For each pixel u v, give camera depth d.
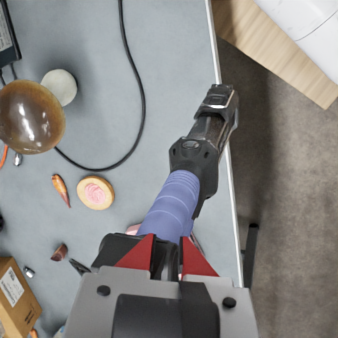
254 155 1.591
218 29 0.823
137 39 0.670
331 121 1.448
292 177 1.597
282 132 1.516
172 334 0.146
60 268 0.997
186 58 0.666
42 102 0.586
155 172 0.790
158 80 0.697
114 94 0.729
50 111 0.592
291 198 1.643
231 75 1.458
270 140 1.544
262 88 1.453
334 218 1.640
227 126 0.478
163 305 0.155
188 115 0.715
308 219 1.672
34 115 0.580
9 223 0.964
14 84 0.593
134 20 0.655
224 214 0.799
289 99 1.448
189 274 0.215
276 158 1.574
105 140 0.781
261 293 1.937
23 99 0.578
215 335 0.139
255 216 1.727
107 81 0.720
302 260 1.783
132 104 0.731
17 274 1.028
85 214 0.887
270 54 0.822
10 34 0.705
